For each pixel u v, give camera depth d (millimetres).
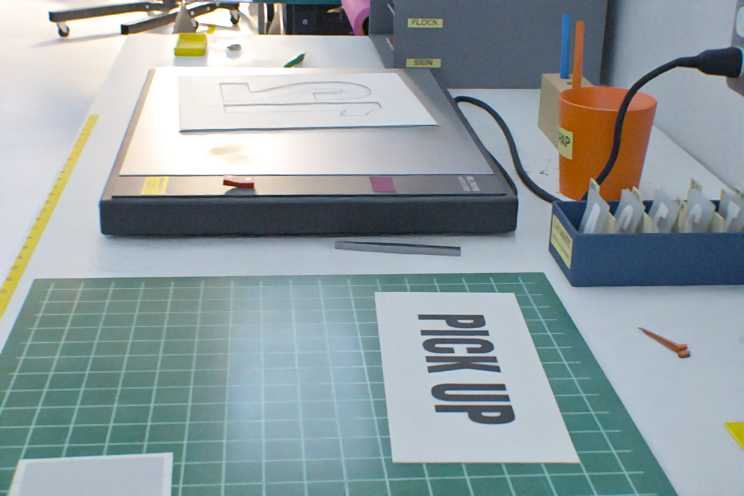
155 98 1422
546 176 1315
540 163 1362
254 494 701
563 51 1454
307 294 982
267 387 827
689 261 1018
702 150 1386
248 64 1816
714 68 1142
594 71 1709
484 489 712
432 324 930
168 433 764
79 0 7531
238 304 959
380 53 1870
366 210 1101
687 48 1432
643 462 746
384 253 1082
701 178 1322
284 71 1577
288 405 803
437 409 800
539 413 800
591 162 1210
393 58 1674
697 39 1399
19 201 3873
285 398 812
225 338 899
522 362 871
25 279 1004
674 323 953
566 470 734
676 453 763
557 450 755
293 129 1305
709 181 1313
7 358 859
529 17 1670
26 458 732
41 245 1079
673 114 1482
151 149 1220
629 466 741
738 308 984
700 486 727
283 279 1011
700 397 835
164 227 1089
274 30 3445
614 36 1723
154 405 799
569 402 817
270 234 1121
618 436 775
